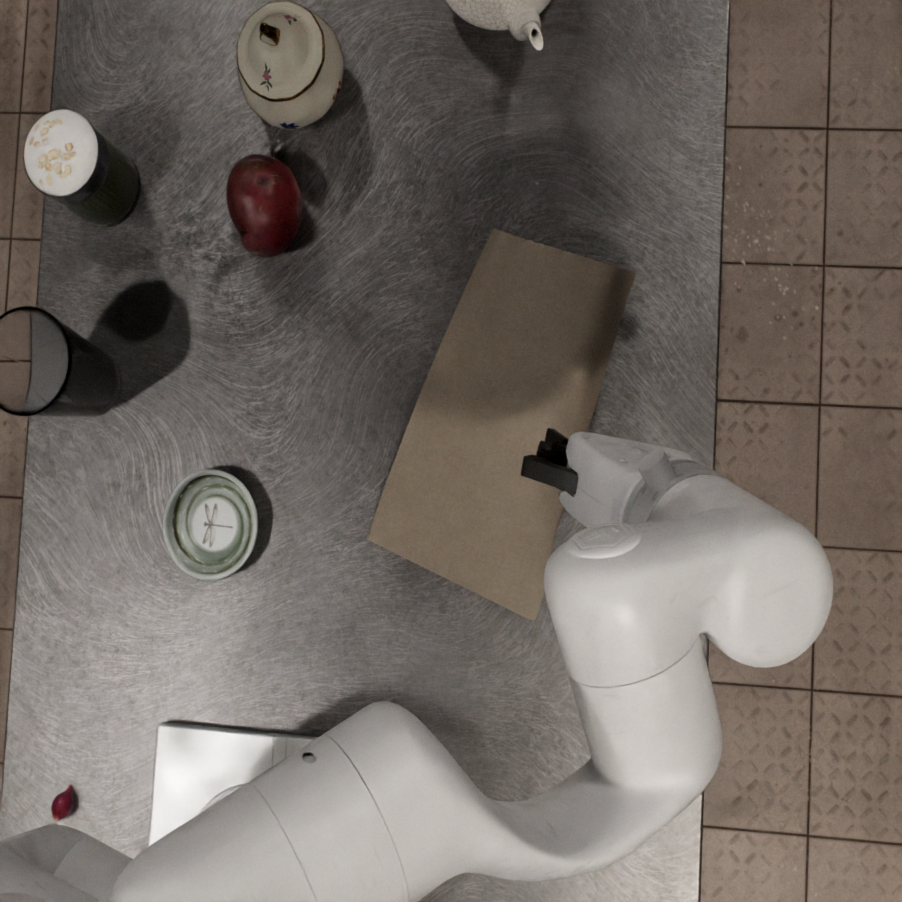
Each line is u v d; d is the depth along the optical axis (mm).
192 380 1184
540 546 1115
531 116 1162
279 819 526
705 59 1145
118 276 1201
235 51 1203
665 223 1139
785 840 1945
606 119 1153
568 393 1082
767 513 632
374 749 549
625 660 605
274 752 1129
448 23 1178
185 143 1202
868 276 1994
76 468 1191
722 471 1999
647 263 1138
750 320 2012
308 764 548
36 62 2200
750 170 2029
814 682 1958
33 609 1186
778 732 1959
